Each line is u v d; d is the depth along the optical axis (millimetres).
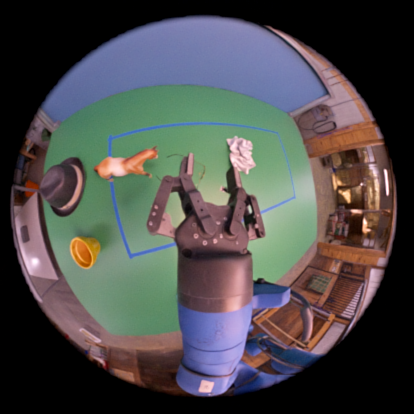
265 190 546
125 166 247
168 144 396
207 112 447
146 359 834
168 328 378
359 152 1510
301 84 284
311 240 785
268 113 601
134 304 339
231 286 73
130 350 744
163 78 323
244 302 71
